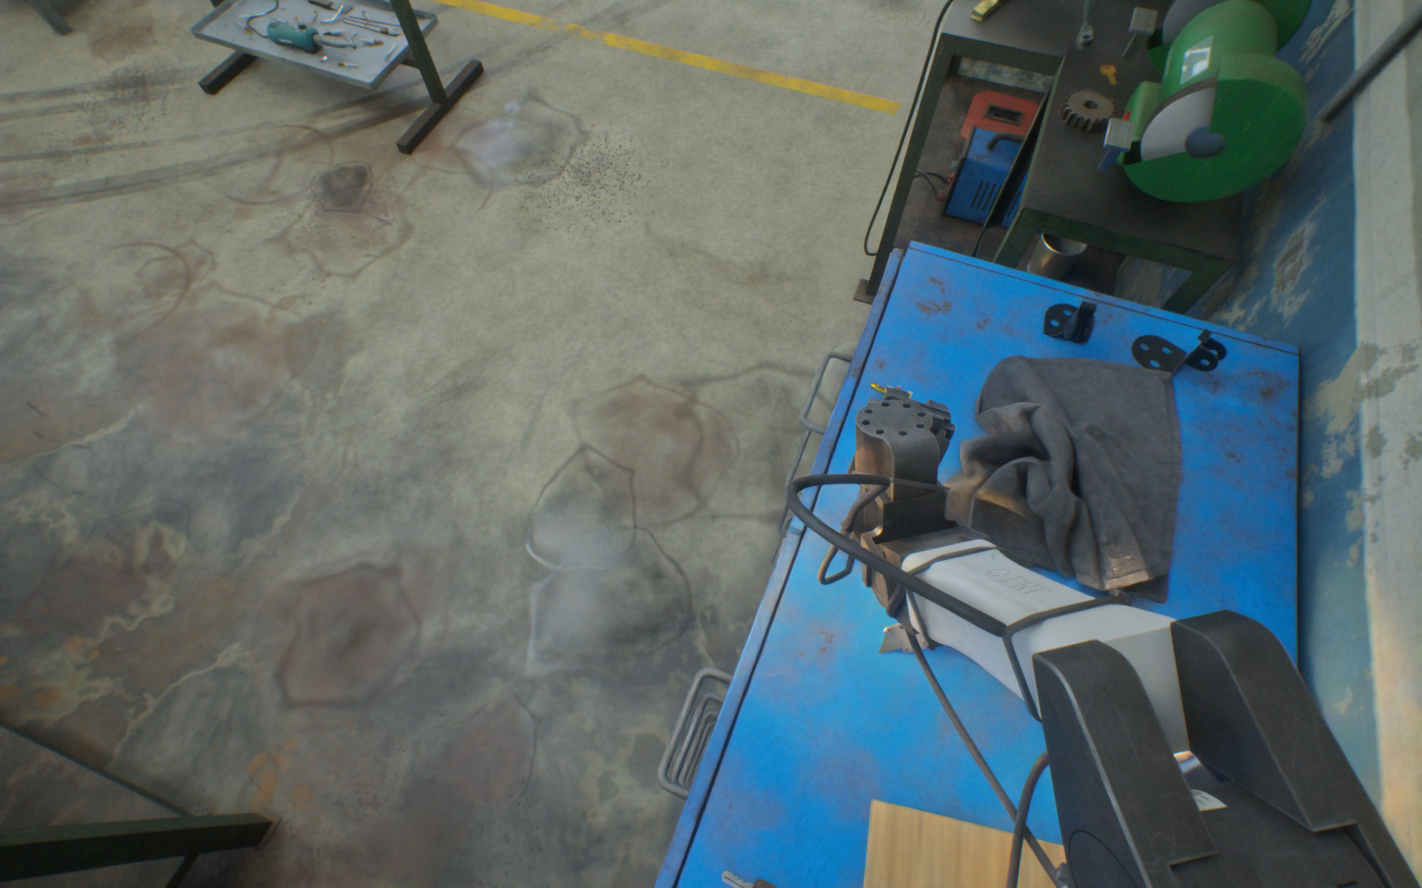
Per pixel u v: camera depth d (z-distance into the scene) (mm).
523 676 1547
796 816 609
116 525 1734
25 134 2423
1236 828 256
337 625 1607
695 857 595
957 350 842
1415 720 550
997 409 781
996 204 1496
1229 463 766
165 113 2477
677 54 2611
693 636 1585
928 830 591
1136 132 1031
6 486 1789
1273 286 965
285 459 1815
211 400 1905
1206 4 1031
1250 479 756
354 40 2355
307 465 1806
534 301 2055
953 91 2150
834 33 2661
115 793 1273
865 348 867
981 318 865
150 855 1141
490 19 2732
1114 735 258
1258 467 763
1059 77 1179
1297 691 265
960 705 650
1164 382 809
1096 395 800
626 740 1482
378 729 1499
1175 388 813
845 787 619
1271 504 742
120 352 1985
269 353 1977
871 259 2115
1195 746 295
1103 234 1025
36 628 1617
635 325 2007
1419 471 625
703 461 1796
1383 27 951
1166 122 919
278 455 1821
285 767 1467
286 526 1726
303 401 1899
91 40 2673
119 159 2365
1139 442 775
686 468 1787
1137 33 1075
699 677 735
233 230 2207
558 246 2157
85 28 2708
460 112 2469
